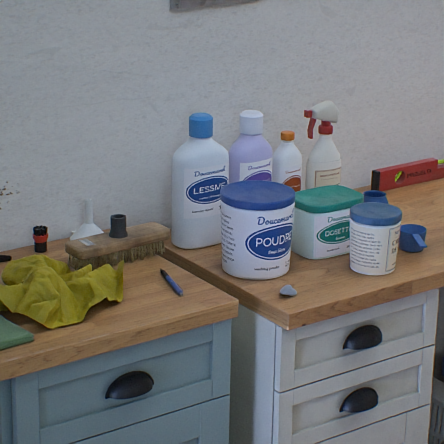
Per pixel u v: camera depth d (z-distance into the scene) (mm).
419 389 2790
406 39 3185
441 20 3235
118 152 2790
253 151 2820
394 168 3189
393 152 3270
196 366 2480
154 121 2821
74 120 2704
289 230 2629
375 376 2695
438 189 3207
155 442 2464
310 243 2729
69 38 2642
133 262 2627
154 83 2793
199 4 2789
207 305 2427
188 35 2809
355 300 2567
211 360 2492
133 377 2374
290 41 2977
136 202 2855
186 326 2400
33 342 2261
